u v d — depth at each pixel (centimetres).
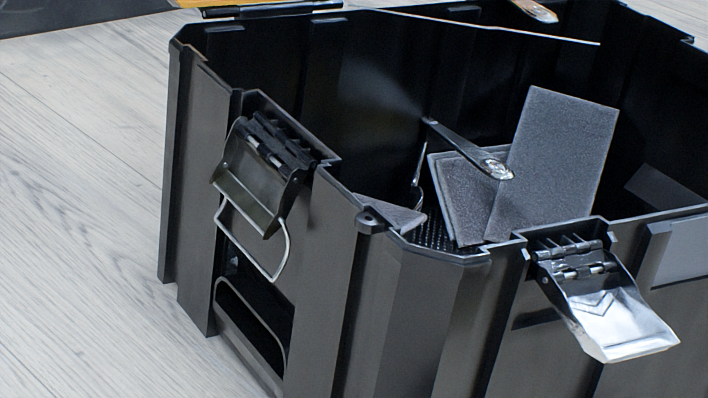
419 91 105.0
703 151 100.6
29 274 95.5
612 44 107.8
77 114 121.6
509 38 107.3
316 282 74.9
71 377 84.9
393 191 109.0
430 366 69.0
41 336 88.7
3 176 108.7
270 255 81.2
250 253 83.7
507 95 110.4
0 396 82.3
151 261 99.4
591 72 111.0
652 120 105.6
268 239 76.2
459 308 67.1
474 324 69.5
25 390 83.1
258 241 82.4
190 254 91.0
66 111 121.9
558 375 75.2
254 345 84.5
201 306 90.7
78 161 112.9
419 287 66.8
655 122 104.5
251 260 79.6
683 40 100.2
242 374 87.6
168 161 91.8
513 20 106.5
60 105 122.9
